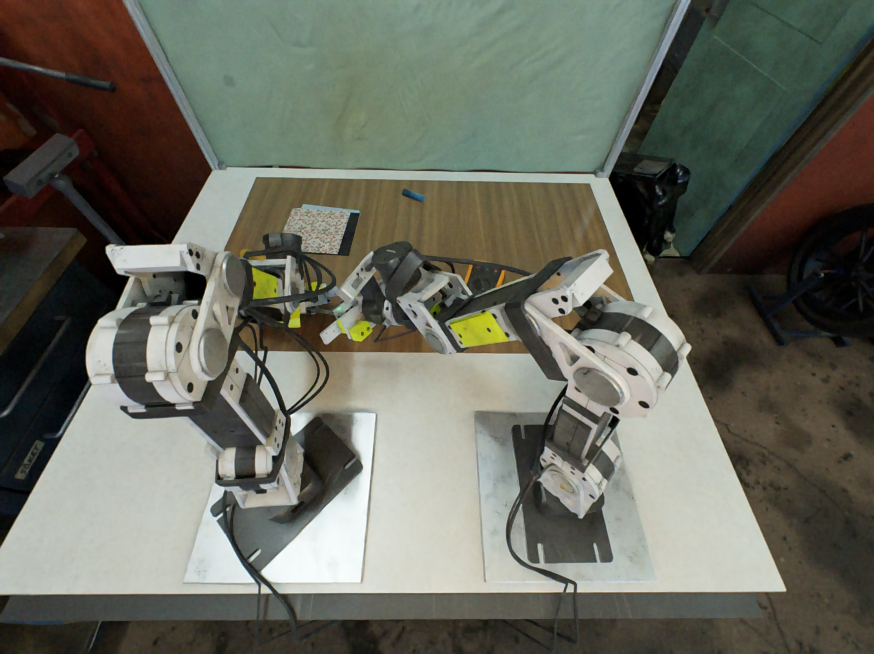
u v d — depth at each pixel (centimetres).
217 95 94.8
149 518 58.8
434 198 104.8
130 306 32.9
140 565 55.3
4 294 80.0
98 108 135.1
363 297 60.5
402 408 70.0
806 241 182.0
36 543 56.5
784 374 175.7
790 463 152.5
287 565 54.5
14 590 53.3
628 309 31.5
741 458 153.1
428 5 80.1
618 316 31.2
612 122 101.2
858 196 167.3
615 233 98.6
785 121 154.2
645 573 55.0
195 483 61.8
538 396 72.0
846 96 135.8
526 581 54.1
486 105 97.5
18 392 80.7
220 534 56.5
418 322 50.7
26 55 121.3
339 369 74.2
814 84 142.7
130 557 55.8
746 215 178.0
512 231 98.0
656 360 28.7
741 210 180.9
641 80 92.4
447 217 100.5
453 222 99.4
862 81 130.8
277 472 46.0
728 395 168.9
